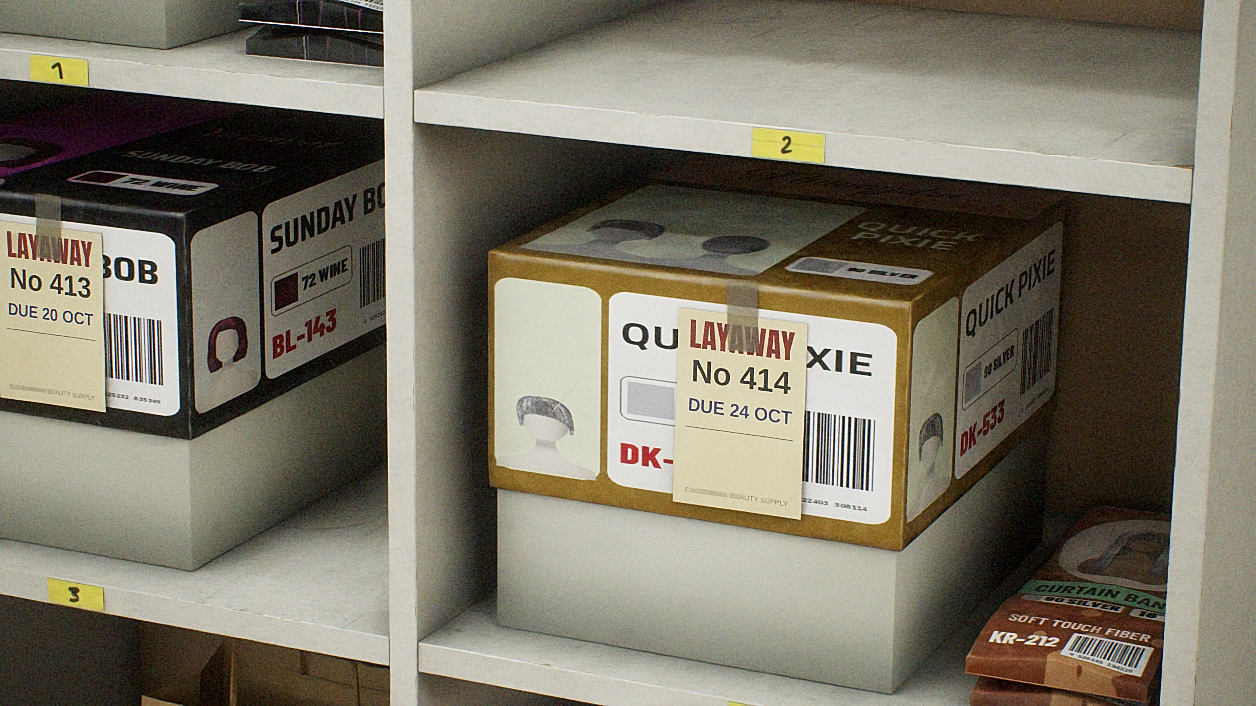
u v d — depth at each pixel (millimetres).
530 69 1725
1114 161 1510
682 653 1730
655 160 1980
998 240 1751
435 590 1764
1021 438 1841
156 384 1830
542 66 1735
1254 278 1568
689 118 1600
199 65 1726
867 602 1674
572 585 1749
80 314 1839
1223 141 1484
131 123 2039
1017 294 1796
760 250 1721
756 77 1710
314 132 2018
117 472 1863
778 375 1657
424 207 1693
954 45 1815
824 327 1640
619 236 1750
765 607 1701
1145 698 1624
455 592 1788
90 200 1821
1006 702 1658
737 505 1684
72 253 1831
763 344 1656
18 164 1914
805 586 1687
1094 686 1634
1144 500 1965
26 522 1902
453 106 1656
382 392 2055
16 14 1811
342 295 1980
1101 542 1815
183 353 1817
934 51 1795
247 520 1911
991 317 1753
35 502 1895
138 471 1857
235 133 2012
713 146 1598
